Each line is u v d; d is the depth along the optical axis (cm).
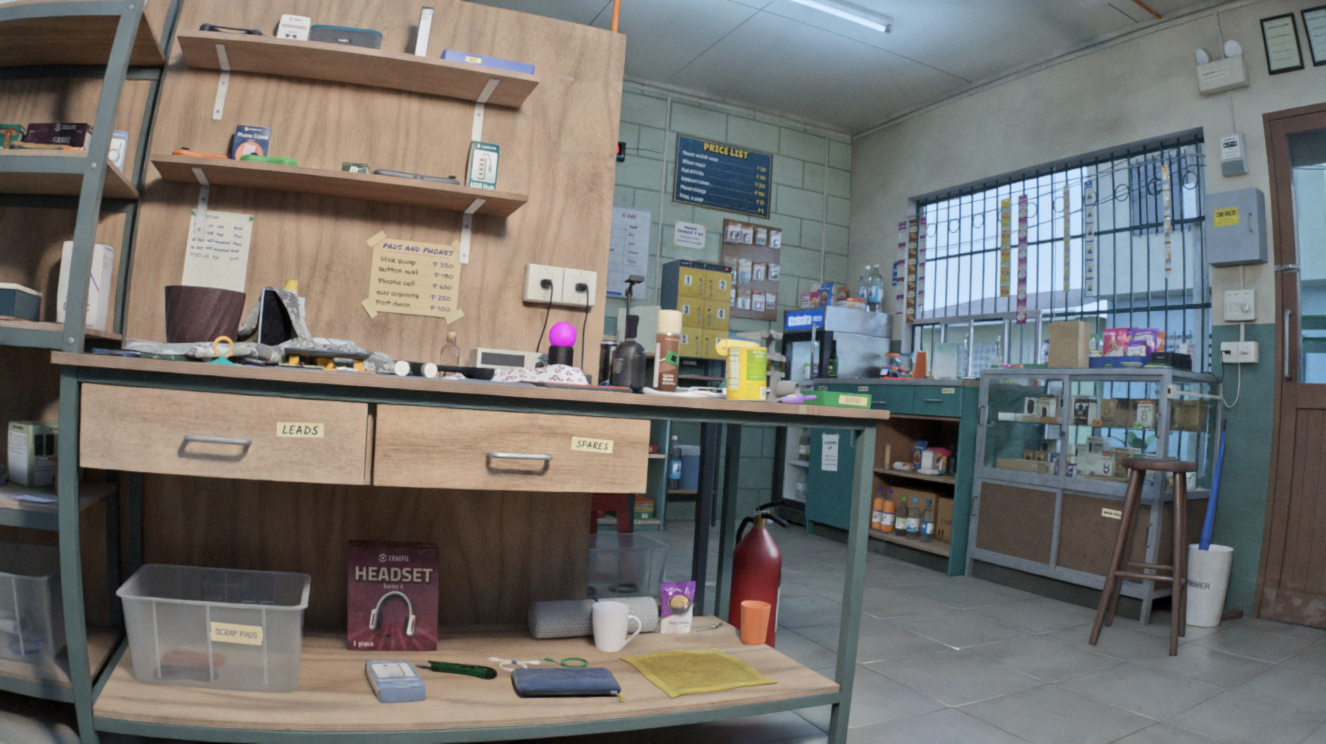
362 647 160.6
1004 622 281.0
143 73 156.0
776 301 528.3
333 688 137.3
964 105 452.4
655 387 187.8
